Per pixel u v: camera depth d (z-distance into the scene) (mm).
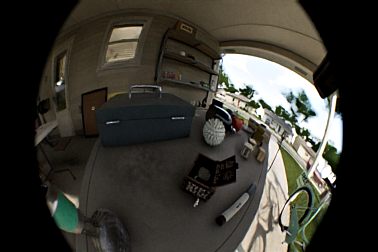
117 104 143
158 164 166
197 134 318
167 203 103
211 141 254
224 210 100
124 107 142
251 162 227
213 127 242
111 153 133
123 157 143
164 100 241
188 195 124
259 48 743
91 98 638
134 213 67
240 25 599
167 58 1311
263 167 205
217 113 298
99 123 109
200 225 79
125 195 83
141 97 233
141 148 188
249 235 256
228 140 333
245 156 239
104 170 91
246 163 220
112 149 144
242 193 128
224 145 292
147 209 83
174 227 71
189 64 1589
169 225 72
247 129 519
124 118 150
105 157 114
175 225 74
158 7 485
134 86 201
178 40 1204
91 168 67
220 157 230
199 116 516
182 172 165
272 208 390
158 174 145
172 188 129
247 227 57
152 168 152
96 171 74
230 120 320
